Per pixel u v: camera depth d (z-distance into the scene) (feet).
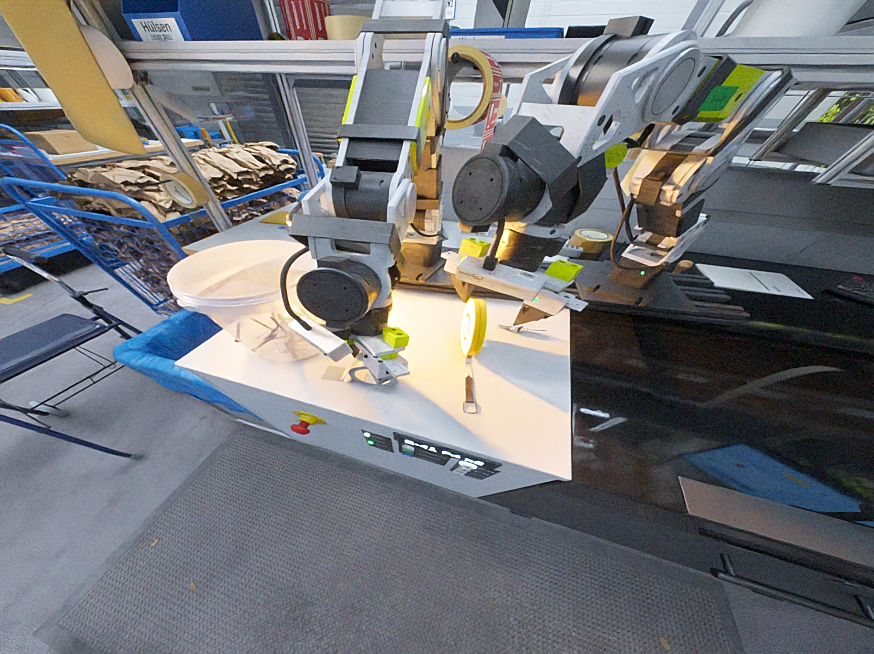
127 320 6.376
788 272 2.549
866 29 1.213
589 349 1.722
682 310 1.826
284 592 2.994
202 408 4.698
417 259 2.105
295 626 2.812
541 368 1.593
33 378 5.088
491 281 0.918
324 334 0.978
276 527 3.439
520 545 3.352
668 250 1.658
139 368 2.593
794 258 2.614
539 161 0.638
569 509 1.742
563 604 2.978
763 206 2.367
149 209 3.218
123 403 4.737
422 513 3.587
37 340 3.327
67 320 3.616
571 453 1.232
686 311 1.828
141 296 5.044
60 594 2.967
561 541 3.393
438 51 0.803
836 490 1.164
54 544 3.284
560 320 1.933
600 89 0.629
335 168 0.738
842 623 2.933
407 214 0.811
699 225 1.501
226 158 3.896
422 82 0.799
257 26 2.117
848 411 1.462
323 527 3.450
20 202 3.489
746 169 2.242
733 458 1.257
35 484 3.763
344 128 0.805
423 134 0.859
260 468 3.954
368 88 0.821
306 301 0.744
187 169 2.560
